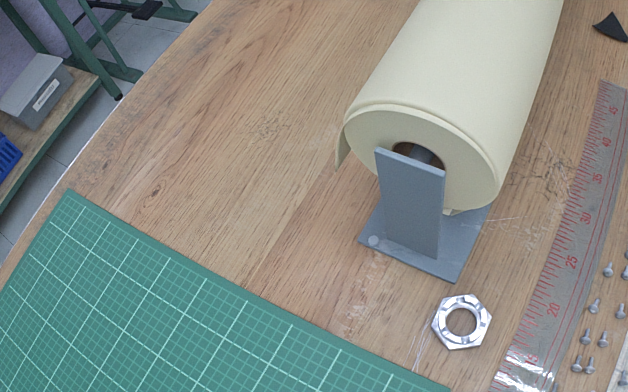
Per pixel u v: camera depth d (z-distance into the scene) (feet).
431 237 1.235
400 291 1.351
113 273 1.587
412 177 1.021
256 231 1.553
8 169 5.267
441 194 1.014
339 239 1.475
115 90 6.137
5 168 5.221
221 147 1.758
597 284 1.207
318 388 1.257
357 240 1.443
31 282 1.653
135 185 1.768
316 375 1.277
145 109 1.964
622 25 1.642
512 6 0.998
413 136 0.985
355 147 1.165
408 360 1.249
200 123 1.844
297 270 1.456
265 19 2.079
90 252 1.654
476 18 0.973
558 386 1.104
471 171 0.973
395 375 1.228
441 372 1.211
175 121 1.883
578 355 1.128
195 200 1.668
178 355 1.391
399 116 0.951
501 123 0.915
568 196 1.360
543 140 1.475
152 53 6.627
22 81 5.457
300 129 1.716
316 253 1.469
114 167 1.842
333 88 1.778
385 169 1.057
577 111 1.497
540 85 1.584
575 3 1.754
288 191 1.600
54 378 1.434
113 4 6.198
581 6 1.739
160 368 1.381
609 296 1.179
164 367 1.380
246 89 1.877
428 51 0.955
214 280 1.490
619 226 1.267
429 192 1.035
